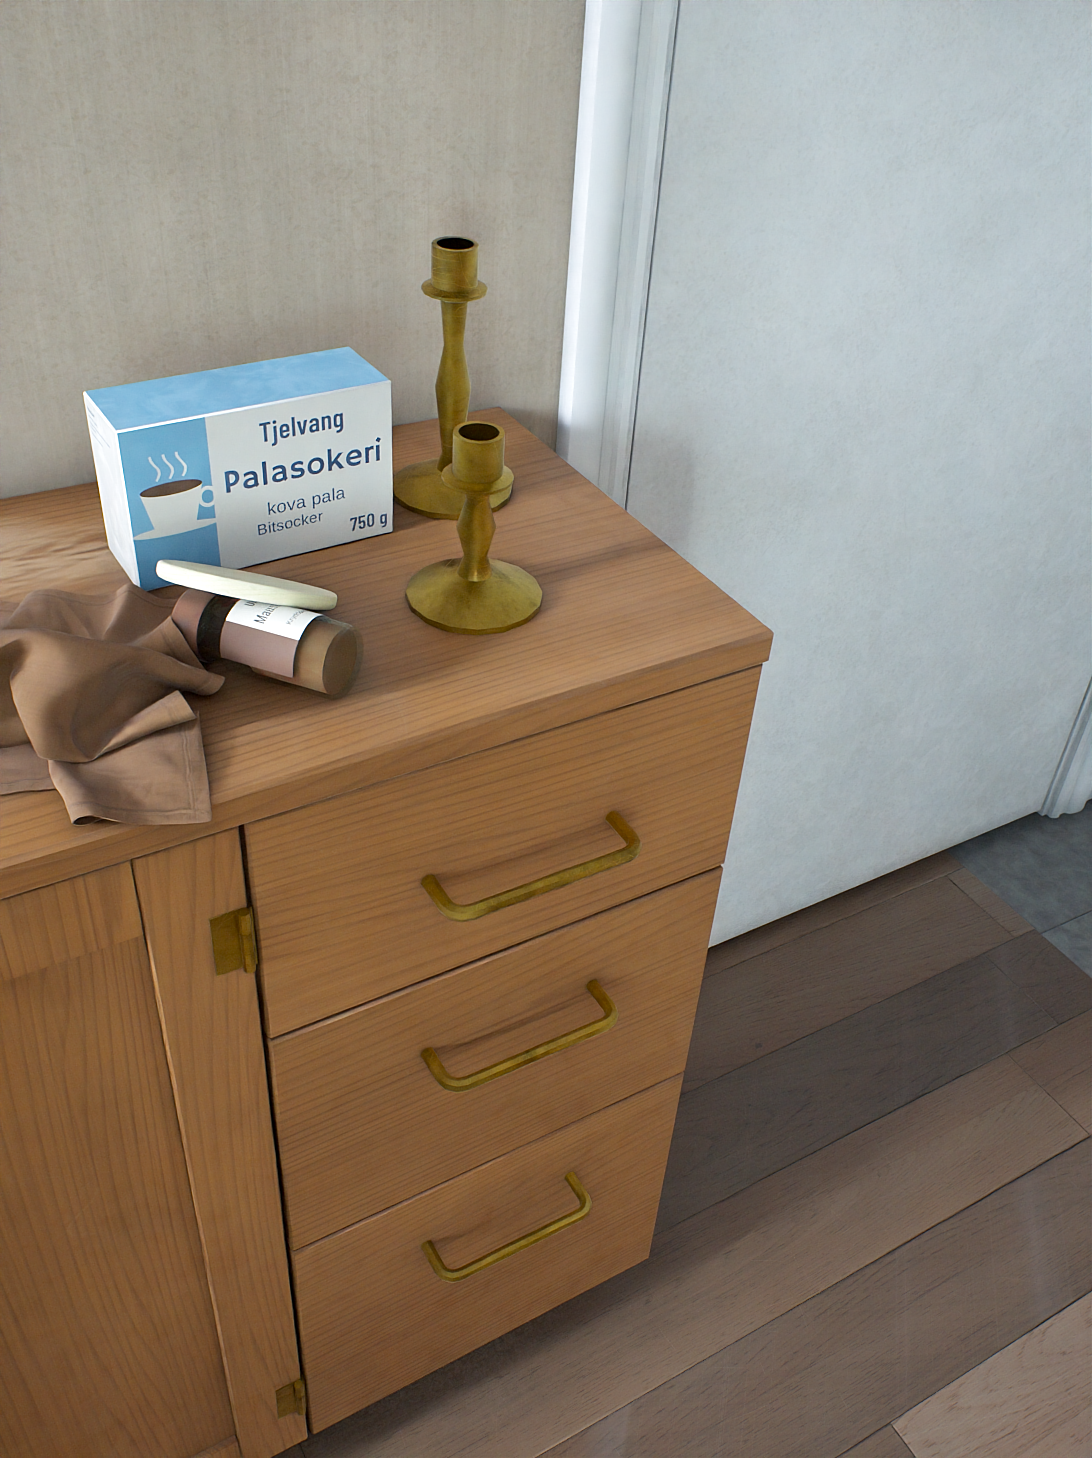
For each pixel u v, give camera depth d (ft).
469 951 2.740
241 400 2.535
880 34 3.378
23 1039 2.274
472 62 2.875
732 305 3.629
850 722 5.066
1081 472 4.914
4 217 2.578
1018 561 5.032
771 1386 4.088
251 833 2.248
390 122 2.858
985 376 4.333
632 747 2.637
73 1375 2.906
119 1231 2.704
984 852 6.101
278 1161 2.858
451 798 2.452
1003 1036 5.241
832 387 4.003
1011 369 4.379
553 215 3.185
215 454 2.531
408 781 2.369
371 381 2.640
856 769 5.275
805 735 4.962
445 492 2.938
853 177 3.593
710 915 3.138
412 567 2.754
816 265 3.701
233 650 2.336
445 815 2.470
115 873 2.148
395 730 2.318
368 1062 2.778
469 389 2.867
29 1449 2.980
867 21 3.336
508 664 2.497
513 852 2.632
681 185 3.329
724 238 3.488
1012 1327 4.285
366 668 2.460
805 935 5.620
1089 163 4.023
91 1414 3.028
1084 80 3.822
